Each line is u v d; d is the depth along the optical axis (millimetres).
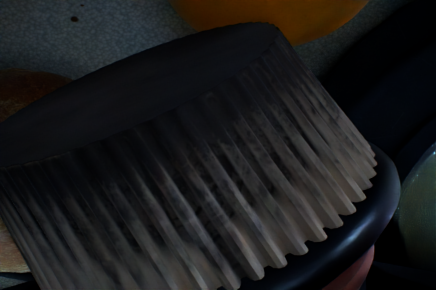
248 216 91
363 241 97
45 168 90
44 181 92
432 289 94
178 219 91
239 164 91
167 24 261
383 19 271
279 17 195
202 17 203
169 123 88
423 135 253
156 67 115
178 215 90
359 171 104
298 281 93
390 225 281
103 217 91
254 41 104
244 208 91
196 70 102
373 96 244
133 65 125
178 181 90
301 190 96
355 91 250
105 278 97
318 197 96
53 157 89
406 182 267
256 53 97
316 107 103
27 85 244
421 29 240
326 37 273
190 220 90
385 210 102
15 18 253
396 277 106
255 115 92
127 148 88
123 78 117
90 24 258
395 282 107
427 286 96
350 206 99
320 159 100
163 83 102
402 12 256
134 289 96
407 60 237
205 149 89
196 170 90
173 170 89
